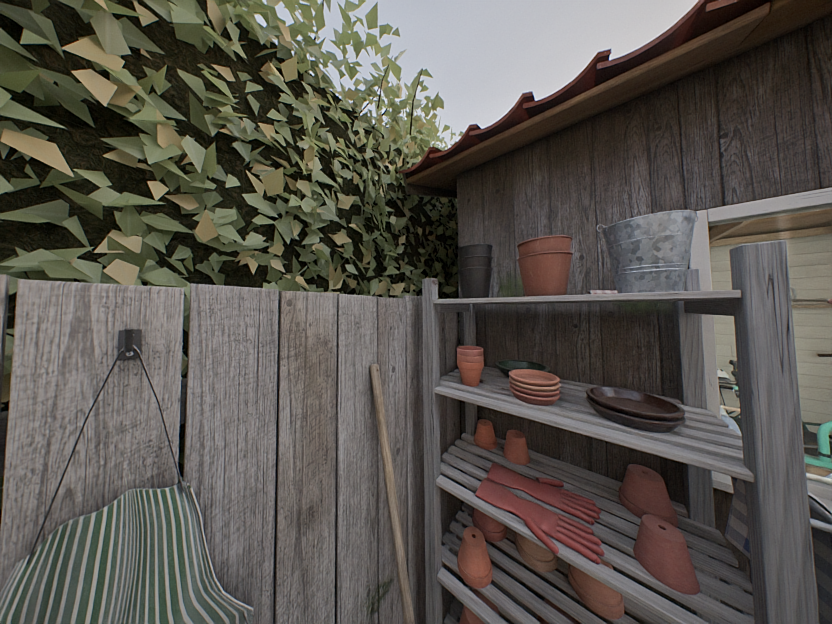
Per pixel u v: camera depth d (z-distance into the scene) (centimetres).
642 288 51.7
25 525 26.7
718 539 57.6
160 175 54.8
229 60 74.1
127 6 57.4
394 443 77.4
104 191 48.2
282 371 49.8
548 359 93.6
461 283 81.0
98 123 52.7
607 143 83.3
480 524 90.2
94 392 30.7
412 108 112.8
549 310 93.9
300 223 81.5
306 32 88.4
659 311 74.0
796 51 59.5
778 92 61.0
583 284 86.7
